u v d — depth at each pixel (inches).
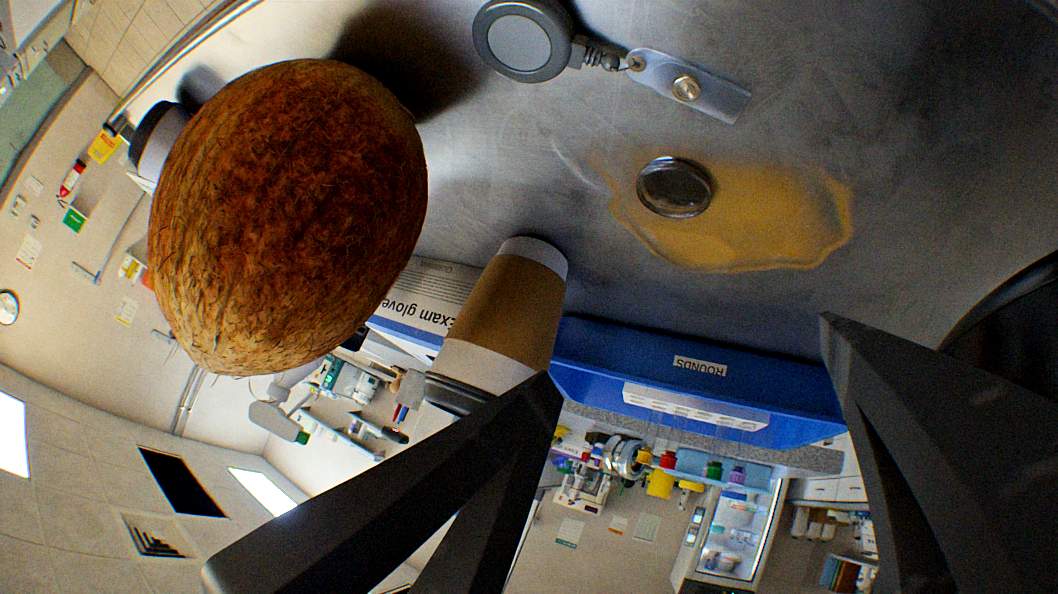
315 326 4.60
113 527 47.76
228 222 3.59
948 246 3.63
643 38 3.77
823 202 4.56
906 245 4.21
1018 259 2.65
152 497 72.65
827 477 75.71
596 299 10.75
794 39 2.90
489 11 3.72
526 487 2.84
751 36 3.14
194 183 3.46
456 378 7.23
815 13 2.51
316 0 4.49
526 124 5.80
